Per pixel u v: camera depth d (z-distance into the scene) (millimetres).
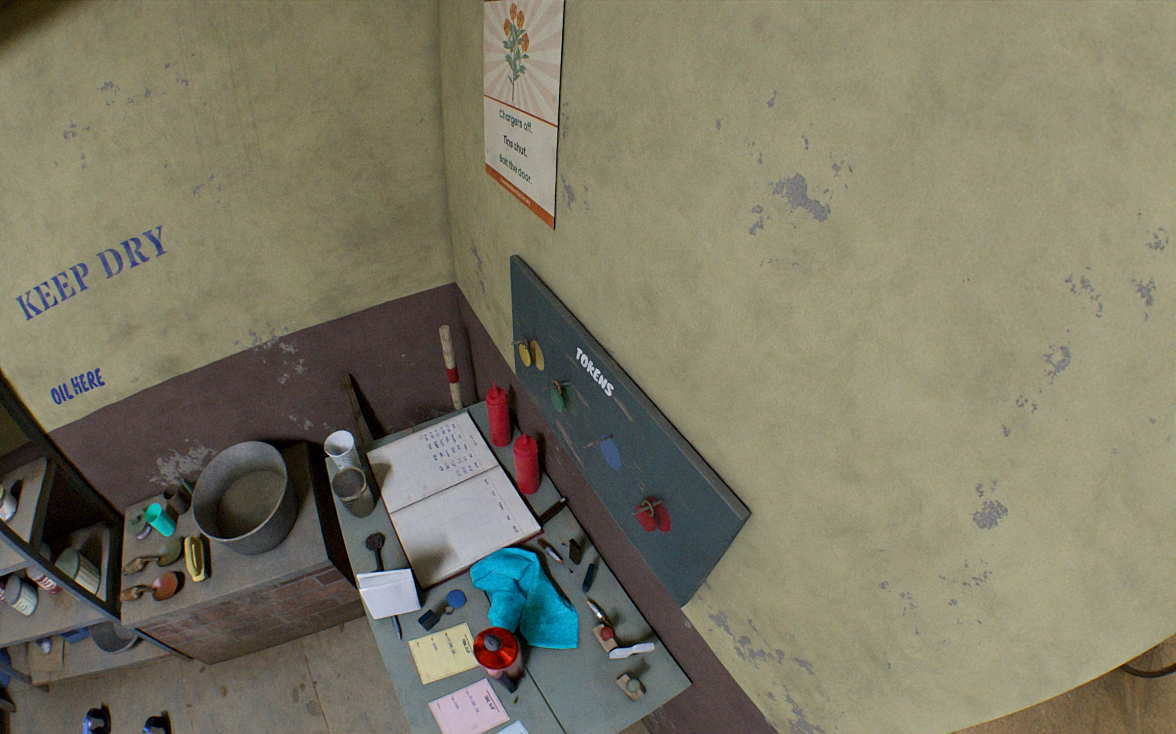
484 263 1044
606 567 940
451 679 723
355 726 1097
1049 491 183
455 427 1179
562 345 731
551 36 501
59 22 305
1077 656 152
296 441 1363
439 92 989
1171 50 54
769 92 291
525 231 774
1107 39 85
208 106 678
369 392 1432
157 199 710
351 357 1315
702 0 302
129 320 798
